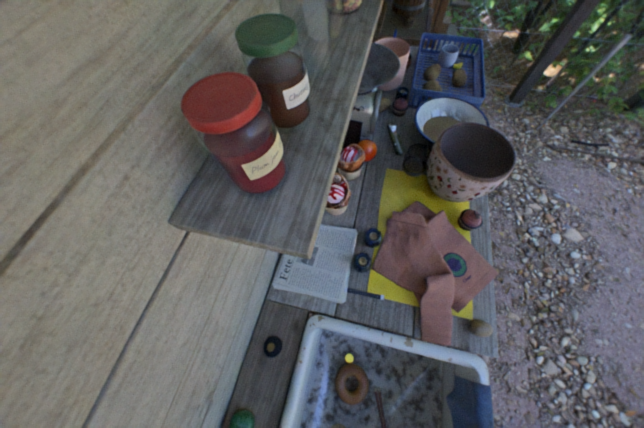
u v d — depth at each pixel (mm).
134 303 257
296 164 310
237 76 210
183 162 288
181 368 354
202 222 275
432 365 718
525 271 1486
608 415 1148
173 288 308
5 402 164
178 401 363
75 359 207
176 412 362
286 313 628
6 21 134
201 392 424
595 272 1464
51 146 166
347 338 762
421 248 668
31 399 179
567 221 1636
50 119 162
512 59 2319
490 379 1230
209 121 183
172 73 251
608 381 1203
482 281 640
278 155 252
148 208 253
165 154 261
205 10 275
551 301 1395
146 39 216
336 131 334
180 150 280
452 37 1060
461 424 551
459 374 608
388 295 638
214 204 286
